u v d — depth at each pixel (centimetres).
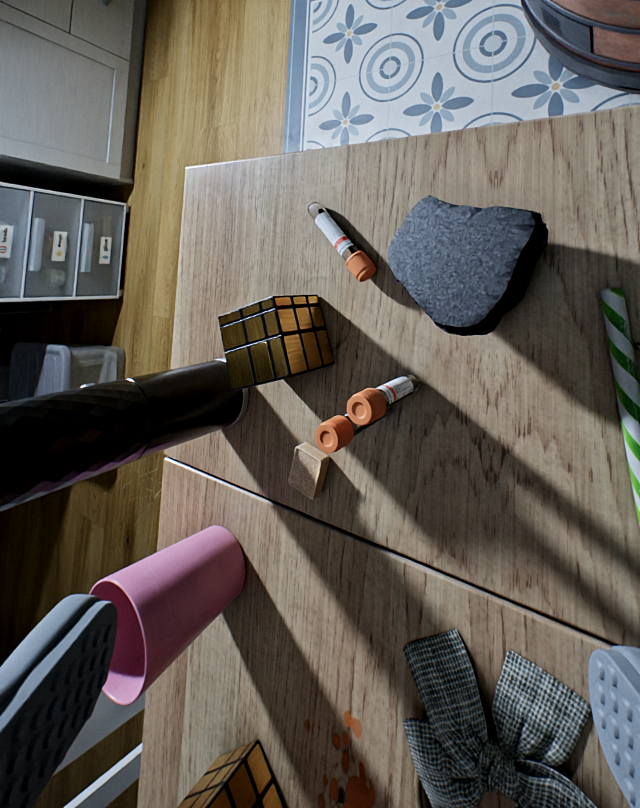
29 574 193.6
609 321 23.5
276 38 142.4
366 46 123.0
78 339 189.8
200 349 41.8
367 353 32.2
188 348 42.7
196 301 42.7
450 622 27.3
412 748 26.9
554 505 24.9
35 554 192.5
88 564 171.0
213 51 158.8
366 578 30.6
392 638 29.2
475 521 27.1
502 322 27.3
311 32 134.4
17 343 167.3
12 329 224.0
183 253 44.4
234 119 149.6
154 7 181.6
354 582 31.1
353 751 29.9
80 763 162.3
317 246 35.5
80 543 175.2
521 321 26.7
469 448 27.7
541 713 24.1
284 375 29.0
